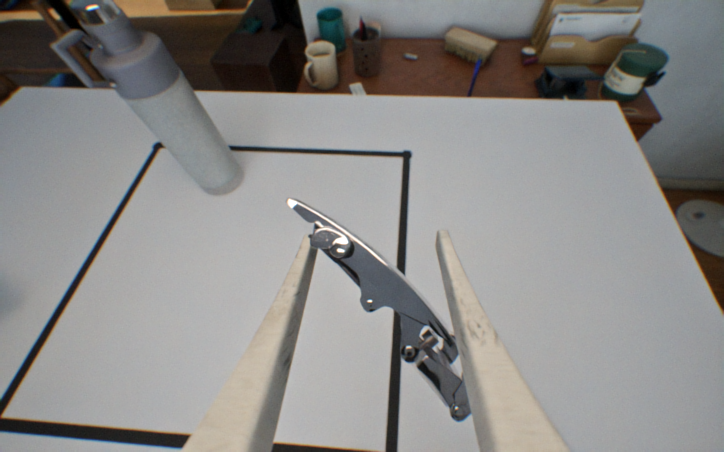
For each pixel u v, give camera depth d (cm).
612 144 53.2
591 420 32.8
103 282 43.1
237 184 50.6
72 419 34.5
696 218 139.7
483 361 6.1
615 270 41.4
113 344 38.6
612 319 38.1
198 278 42.9
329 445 32.5
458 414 8.1
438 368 8.4
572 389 34.4
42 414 34.9
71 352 38.3
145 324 39.8
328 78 82.4
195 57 229.4
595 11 82.2
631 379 34.7
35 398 35.8
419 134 56.1
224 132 58.2
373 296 8.7
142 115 35.9
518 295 40.1
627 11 81.6
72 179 53.3
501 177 50.3
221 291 41.8
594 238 44.0
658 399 33.6
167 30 251.5
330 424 33.5
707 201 146.7
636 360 35.7
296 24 142.9
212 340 38.5
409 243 44.6
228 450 5.0
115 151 56.5
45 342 39.1
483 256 43.1
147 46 32.0
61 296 42.2
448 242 9.3
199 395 35.3
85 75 29.1
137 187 51.9
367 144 55.3
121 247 45.9
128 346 38.4
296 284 8.2
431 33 97.9
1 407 35.4
